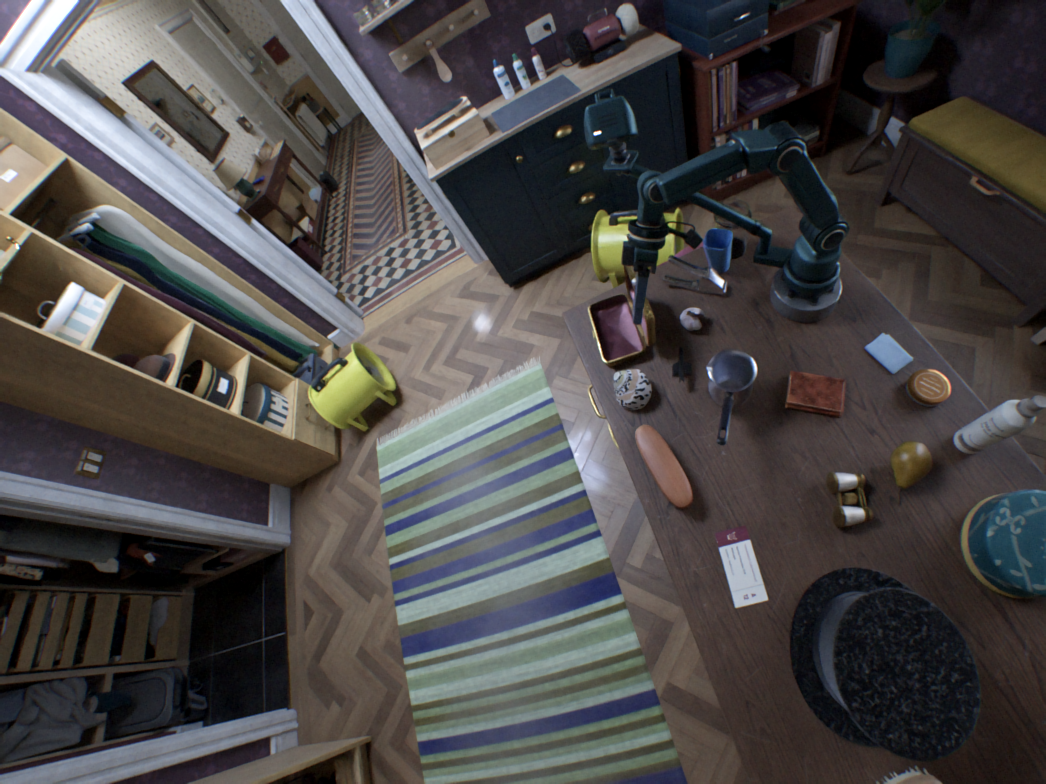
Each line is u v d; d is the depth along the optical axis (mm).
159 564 1908
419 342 2567
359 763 1522
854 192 1804
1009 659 451
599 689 1405
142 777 1179
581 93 1500
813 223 581
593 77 1524
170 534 1741
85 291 1330
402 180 3728
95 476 1470
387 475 2223
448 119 1600
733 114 1664
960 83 1336
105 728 1861
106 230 1547
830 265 660
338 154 4995
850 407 684
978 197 1235
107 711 1771
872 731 399
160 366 1554
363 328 2868
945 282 1463
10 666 1591
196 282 1987
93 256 1410
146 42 2592
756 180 2040
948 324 1400
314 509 2361
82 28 2071
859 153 1740
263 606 2224
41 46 1068
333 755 1436
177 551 1899
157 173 1549
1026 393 1196
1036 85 1096
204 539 1896
